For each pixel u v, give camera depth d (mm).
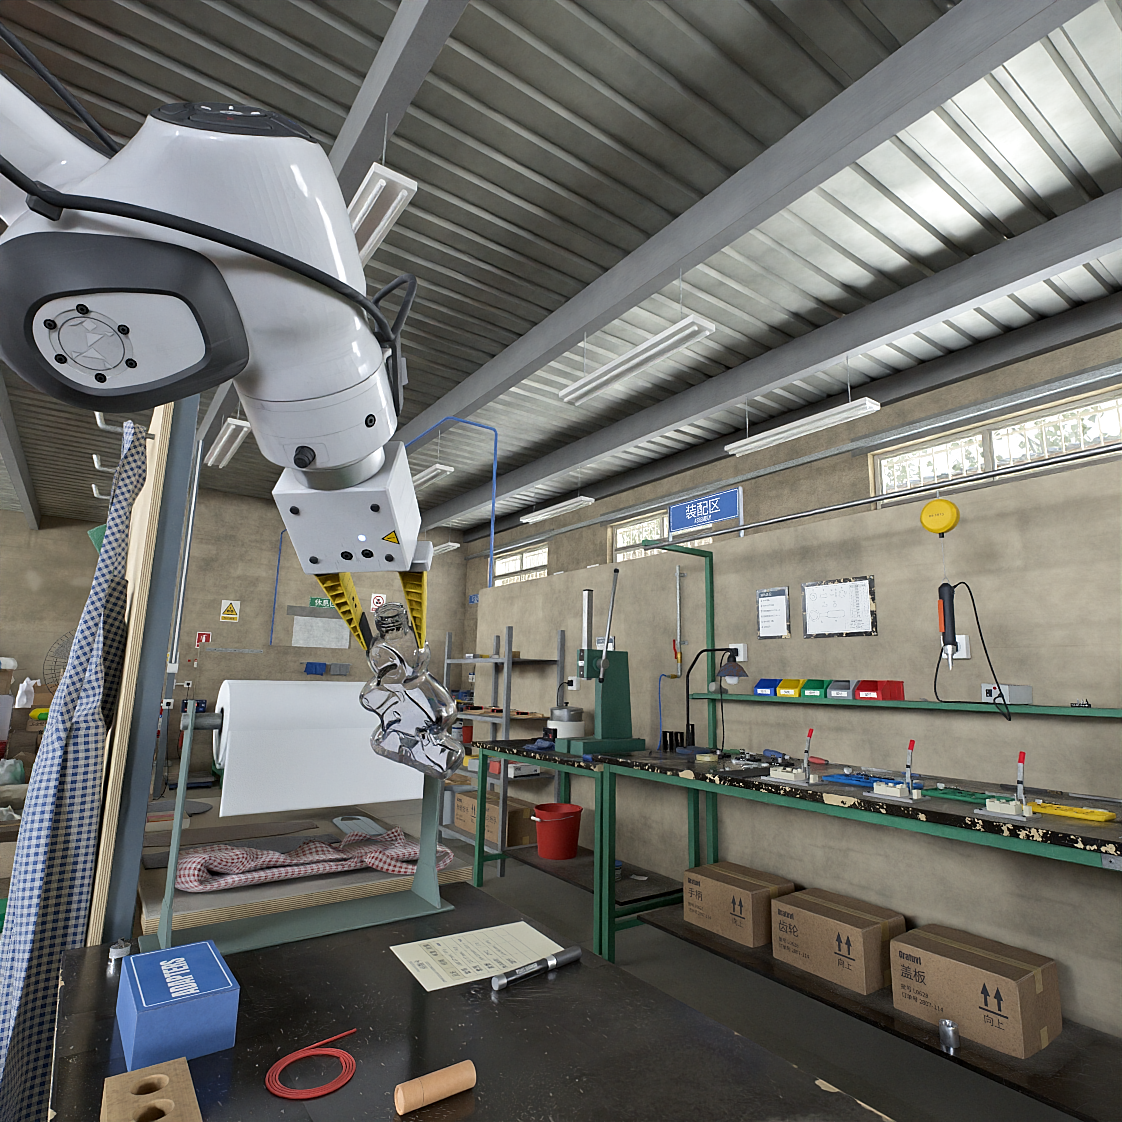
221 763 937
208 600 9405
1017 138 3184
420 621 544
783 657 3029
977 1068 1752
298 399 366
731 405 5642
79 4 2640
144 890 1123
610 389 6024
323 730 984
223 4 2652
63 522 11568
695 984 2587
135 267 296
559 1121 559
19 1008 986
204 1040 645
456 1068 596
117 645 1199
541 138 3280
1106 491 2121
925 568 2557
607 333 5121
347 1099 582
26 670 11006
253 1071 620
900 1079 1990
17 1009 936
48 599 11302
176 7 2644
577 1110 574
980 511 2420
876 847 2580
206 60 2870
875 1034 2244
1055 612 2194
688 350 5345
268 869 1169
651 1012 747
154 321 308
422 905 1065
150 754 1078
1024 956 1986
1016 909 2182
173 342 316
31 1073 992
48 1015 1017
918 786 2106
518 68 2875
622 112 3087
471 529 11712
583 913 3347
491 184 3592
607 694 3489
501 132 3215
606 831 2819
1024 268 3808
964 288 4072
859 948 2172
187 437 1174
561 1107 577
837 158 2974
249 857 1156
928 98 2661
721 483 7089
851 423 5980
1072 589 2163
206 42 2805
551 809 3930
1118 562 2074
